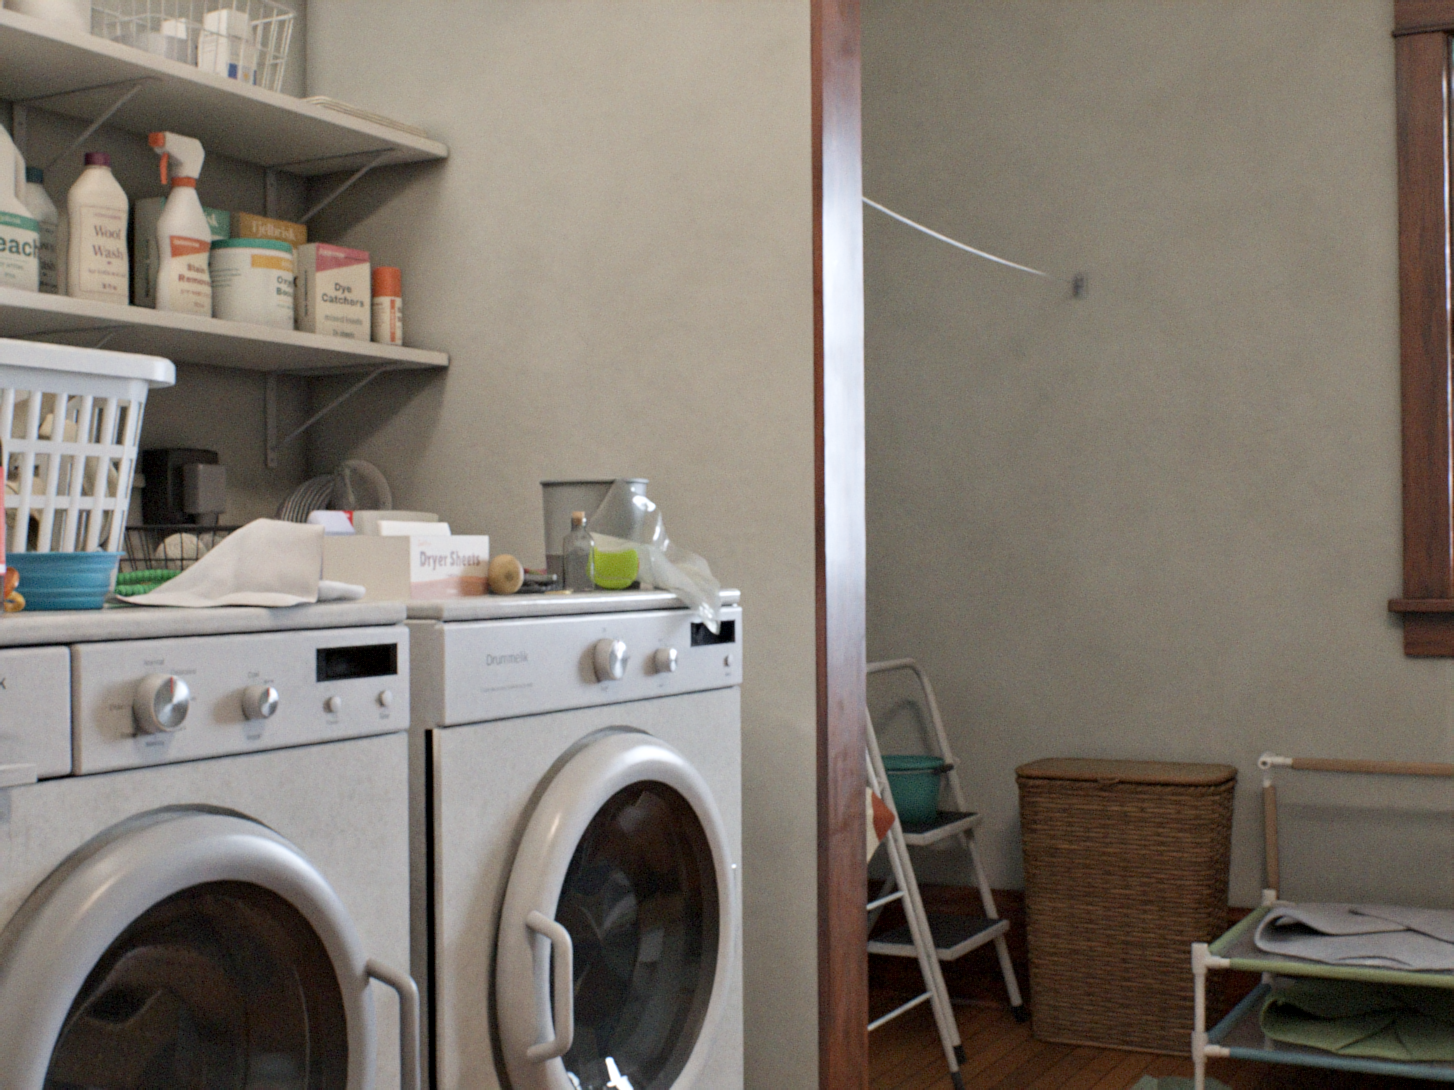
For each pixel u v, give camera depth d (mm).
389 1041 1908
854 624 2825
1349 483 3887
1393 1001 3508
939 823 3966
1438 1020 3418
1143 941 3829
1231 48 3998
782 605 2772
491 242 3013
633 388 2890
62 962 1472
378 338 2995
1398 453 3841
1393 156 3843
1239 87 3990
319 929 1752
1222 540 4010
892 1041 3957
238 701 1713
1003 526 4240
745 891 2801
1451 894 3696
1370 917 3550
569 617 2194
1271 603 3962
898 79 4357
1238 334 3993
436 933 1976
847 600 2803
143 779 1612
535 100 2973
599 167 2918
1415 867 3825
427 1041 1982
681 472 2851
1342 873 3893
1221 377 4011
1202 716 4030
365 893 1877
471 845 2021
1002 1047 3899
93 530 1956
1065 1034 3917
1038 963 3933
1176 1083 3512
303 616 1796
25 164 2646
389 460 3108
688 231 2844
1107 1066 3742
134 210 2839
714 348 2824
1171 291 4060
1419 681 3822
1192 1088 3511
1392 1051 3235
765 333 2784
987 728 4258
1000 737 4244
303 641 1793
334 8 3163
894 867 3623
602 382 2916
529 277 2979
